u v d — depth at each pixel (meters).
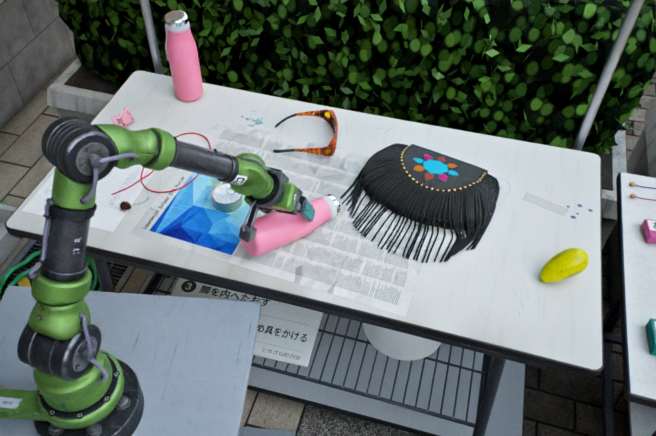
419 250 1.342
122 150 0.897
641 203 1.503
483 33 1.675
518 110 1.797
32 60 2.849
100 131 0.868
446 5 1.662
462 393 1.860
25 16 2.755
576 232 1.386
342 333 1.989
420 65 1.766
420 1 1.682
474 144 1.578
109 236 1.368
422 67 1.772
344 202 1.436
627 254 1.400
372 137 1.595
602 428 1.884
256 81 1.987
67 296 0.930
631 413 1.683
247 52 1.927
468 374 1.901
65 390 1.008
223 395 1.183
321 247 1.350
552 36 1.621
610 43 1.623
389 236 1.369
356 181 1.478
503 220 1.408
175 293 1.807
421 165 1.456
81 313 0.963
